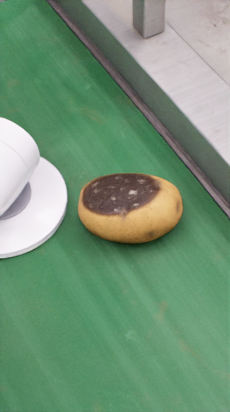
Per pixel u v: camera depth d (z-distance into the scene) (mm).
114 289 606
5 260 627
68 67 772
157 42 716
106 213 598
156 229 602
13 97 748
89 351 572
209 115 653
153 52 707
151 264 620
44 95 748
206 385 551
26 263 624
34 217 639
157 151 696
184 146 685
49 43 798
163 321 586
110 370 562
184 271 614
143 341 576
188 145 676
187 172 679
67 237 639
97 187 613
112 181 613
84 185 674
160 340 576
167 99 675
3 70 774
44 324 588
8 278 616
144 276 613
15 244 627
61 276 615
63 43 797
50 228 637
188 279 609
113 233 604
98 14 747
